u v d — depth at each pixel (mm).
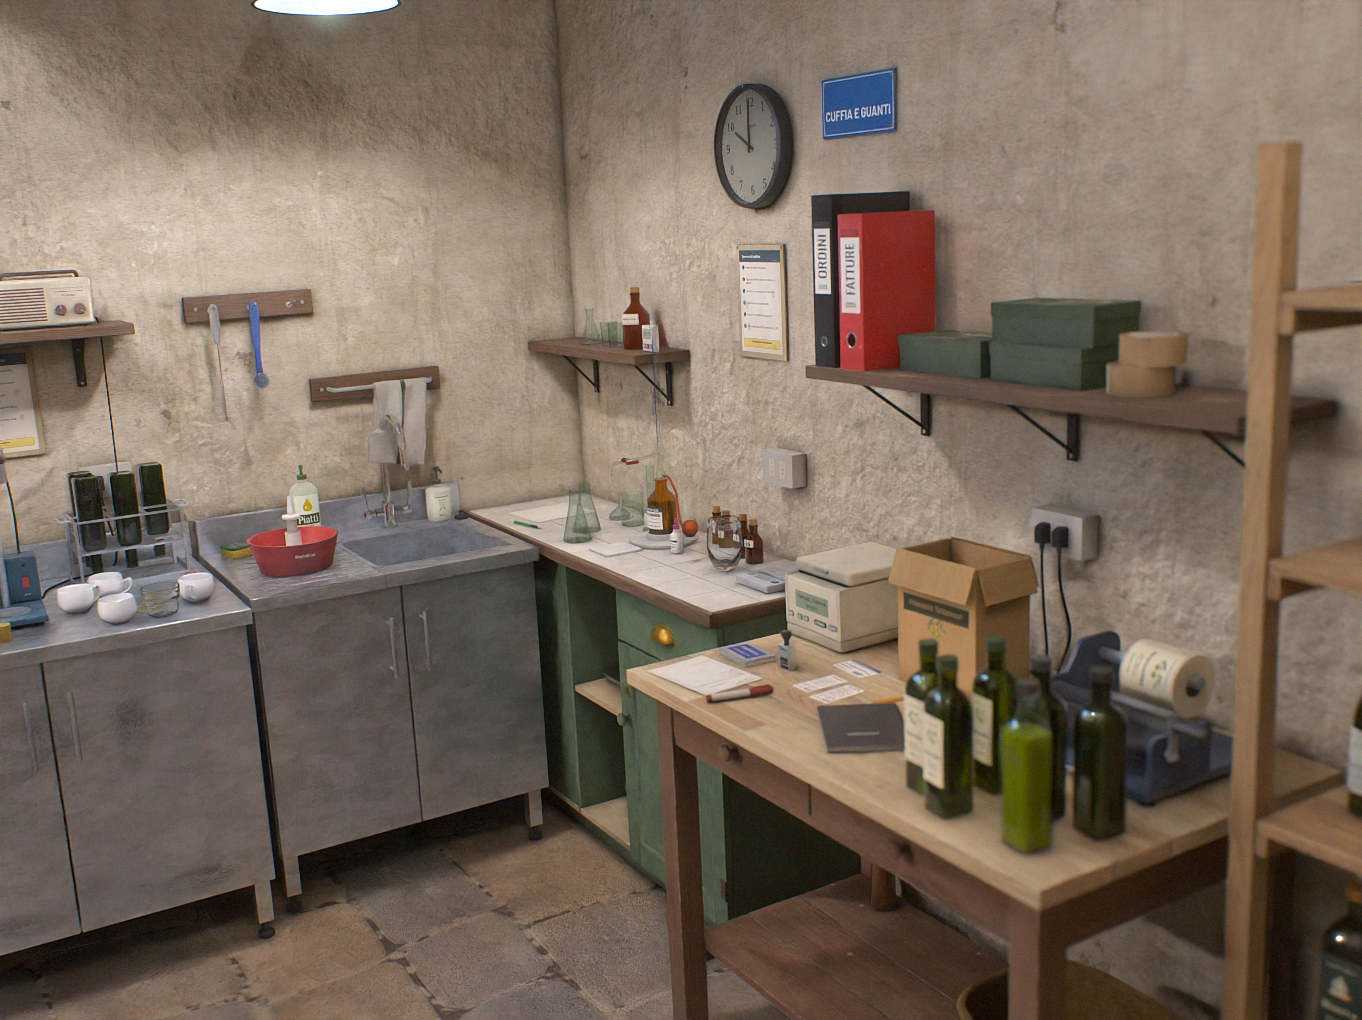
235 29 3758
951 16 2766
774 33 3281
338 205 3980
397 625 3659
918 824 2118
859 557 3042
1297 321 1771
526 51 4203
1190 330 2380
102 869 3266
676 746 2879
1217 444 2203
